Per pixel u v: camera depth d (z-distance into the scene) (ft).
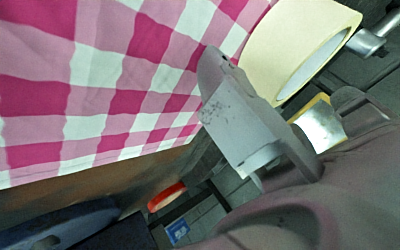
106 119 0.387
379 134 0.222
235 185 2.269
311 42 0.381
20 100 0.257
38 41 0.219
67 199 0.552
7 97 0.246
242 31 0.440
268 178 0.238
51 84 0.265
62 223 0.549
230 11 0.367
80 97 0.306
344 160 0.190
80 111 0.328
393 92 1.283
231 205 2.341
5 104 0.251
